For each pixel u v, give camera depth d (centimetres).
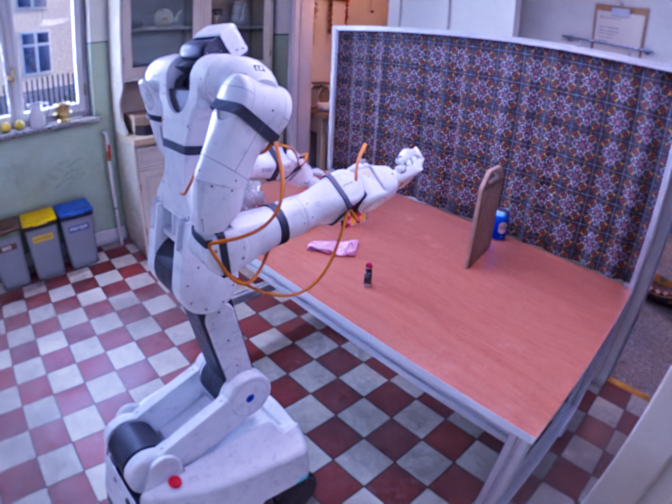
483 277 136.9
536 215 157.2
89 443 150.9
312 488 136.4
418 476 151.3
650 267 162.4
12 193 248.3
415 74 179.9
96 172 288.2
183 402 124.9
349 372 204.5
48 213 256.0
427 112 182.0
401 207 190.3
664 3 128.6
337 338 227.9
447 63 166.5
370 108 206.4
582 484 141.4
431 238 162.2
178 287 92.2
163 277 98.0
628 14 138.9
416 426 174.7
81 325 220.5
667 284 261.1
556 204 149.6
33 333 208.3
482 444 164.9
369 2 398.4
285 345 220.5
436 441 167.1
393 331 109.7
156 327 226.0
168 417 122.5
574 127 135.5
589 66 124.4
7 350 192.3
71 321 222.6
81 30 251.2
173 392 120.8
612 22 145.4
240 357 116.8
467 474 151.4
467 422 176.4
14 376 176.5
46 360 190.9
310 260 142.1
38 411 160.4
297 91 316.9
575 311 119.8
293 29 293.3
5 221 241.9
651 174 120.3
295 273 134.0
